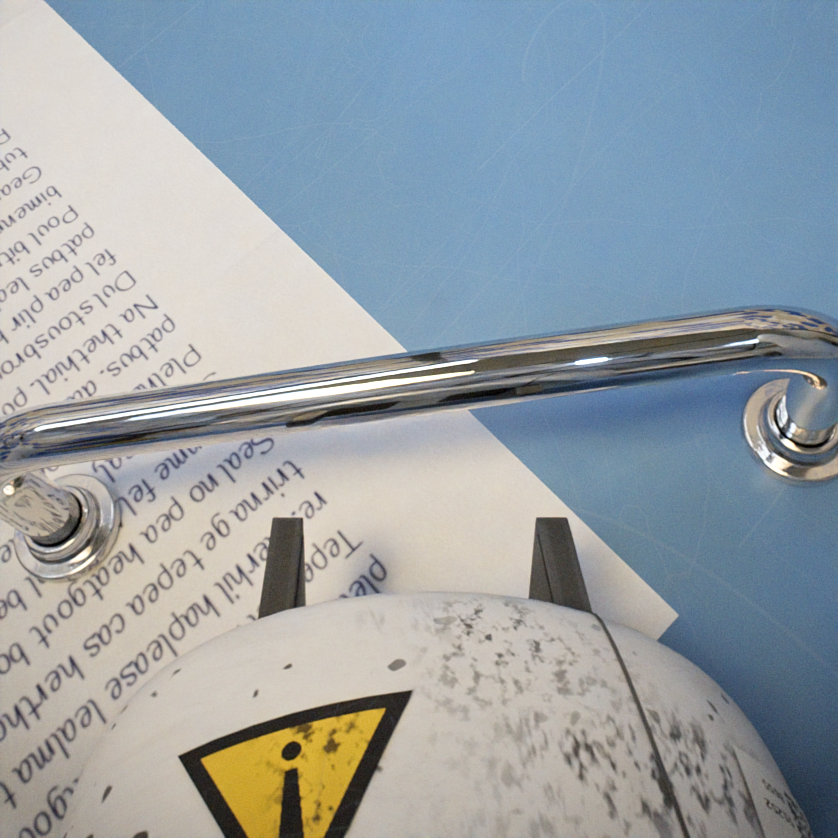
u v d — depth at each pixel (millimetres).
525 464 166
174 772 83
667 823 78
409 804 76
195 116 224
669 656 98
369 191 204
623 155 201
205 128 221
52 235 209
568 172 200
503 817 75
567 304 183
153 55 237
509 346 131
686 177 196
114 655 158
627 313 180
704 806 81
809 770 137
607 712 86
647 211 192
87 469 177
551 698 86
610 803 78
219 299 194
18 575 167
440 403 130
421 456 169
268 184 209
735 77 208
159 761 86
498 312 184
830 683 142
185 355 187
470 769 78
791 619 148
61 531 161
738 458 162
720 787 84
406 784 77
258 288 194
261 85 226
